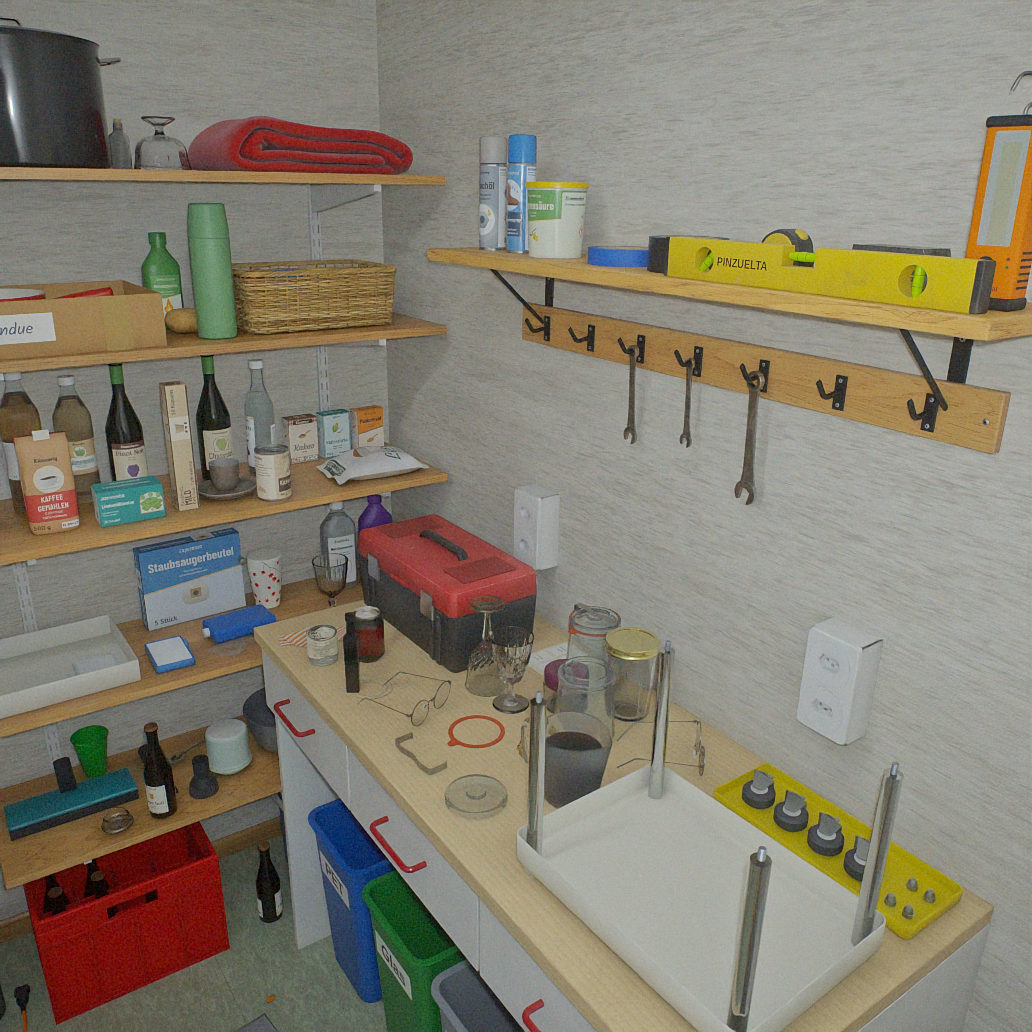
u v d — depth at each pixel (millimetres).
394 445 2421
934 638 1190
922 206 1096
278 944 2226
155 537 2150
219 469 1933
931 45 1049
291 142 1748
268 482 1918
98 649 2015
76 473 1871
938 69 1048
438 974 1707
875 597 1255
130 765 2191
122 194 1894
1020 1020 1184
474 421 2058
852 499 1257
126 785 2064
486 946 1257
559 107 1616
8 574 1983
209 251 1737
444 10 1857
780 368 1298
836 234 1201
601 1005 1031
